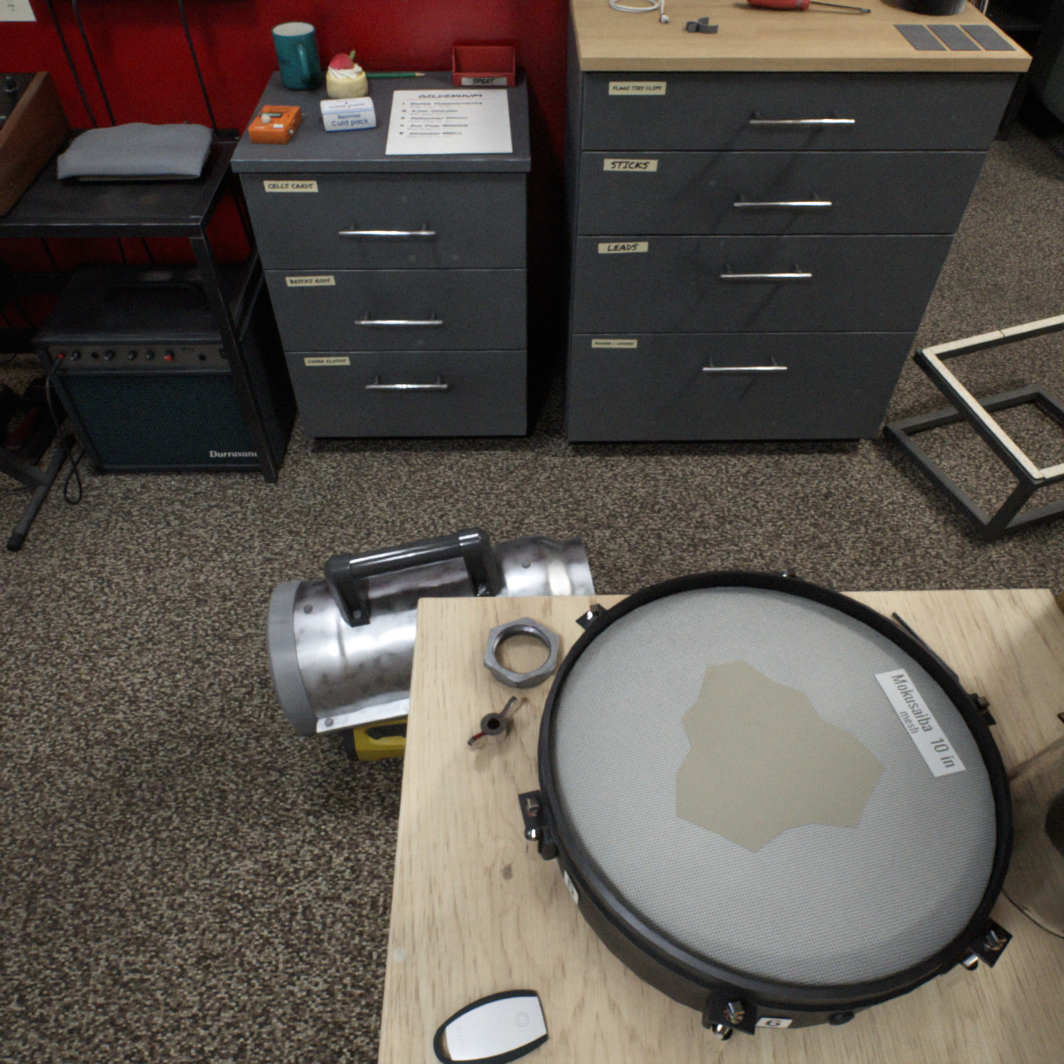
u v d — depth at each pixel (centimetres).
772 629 55.7
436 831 54.1
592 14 146.0
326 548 176.3
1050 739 59.0
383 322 164.9
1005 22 288.6
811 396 183.6
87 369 169.7
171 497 185.8
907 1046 46.3
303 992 120.2
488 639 62.4
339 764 143.8
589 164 145.5
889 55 134.2
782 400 184.2
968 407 173.9
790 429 190.3
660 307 166.5
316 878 130.9
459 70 171.7
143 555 174.5
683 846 45.9
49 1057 114.6
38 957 122.9
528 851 50.6
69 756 144.2
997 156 305.6
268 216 153.0
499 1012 46.6
